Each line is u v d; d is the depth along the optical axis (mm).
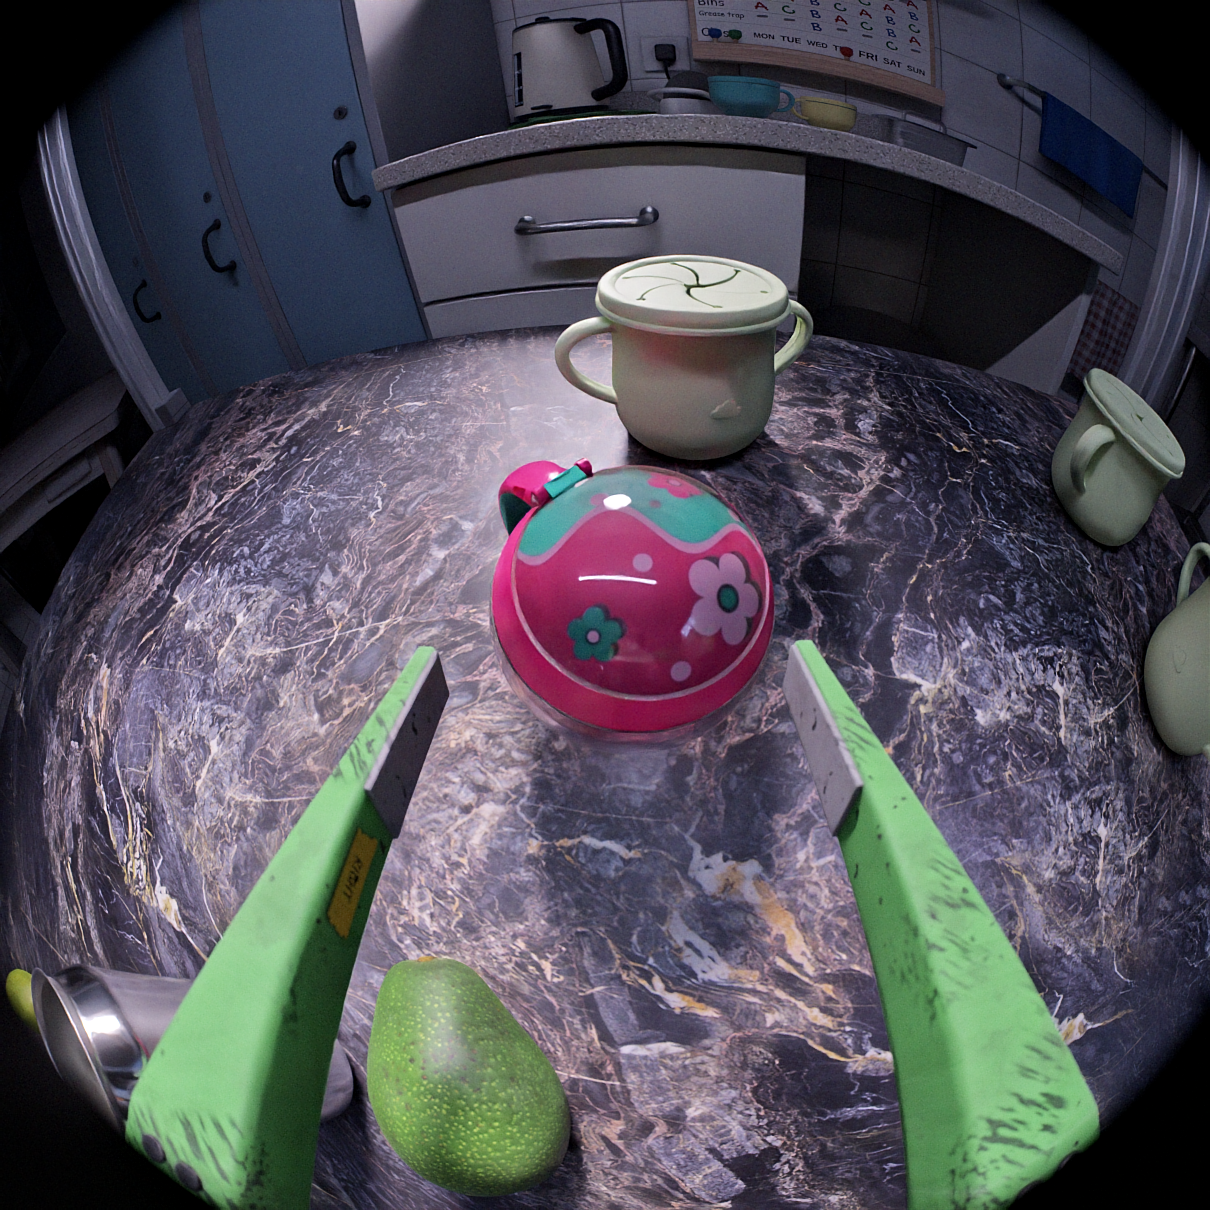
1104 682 141
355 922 52
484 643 192
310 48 180
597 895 134
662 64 457
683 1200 53
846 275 775
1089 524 179
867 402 265
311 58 196
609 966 120
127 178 223
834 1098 76
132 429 1354
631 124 284
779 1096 81
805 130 254
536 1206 52
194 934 112
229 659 198
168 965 97
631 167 339
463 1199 51
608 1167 67
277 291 517
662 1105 85
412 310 559
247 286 500
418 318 571
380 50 230
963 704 154
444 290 482
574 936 126
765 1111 78
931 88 314
